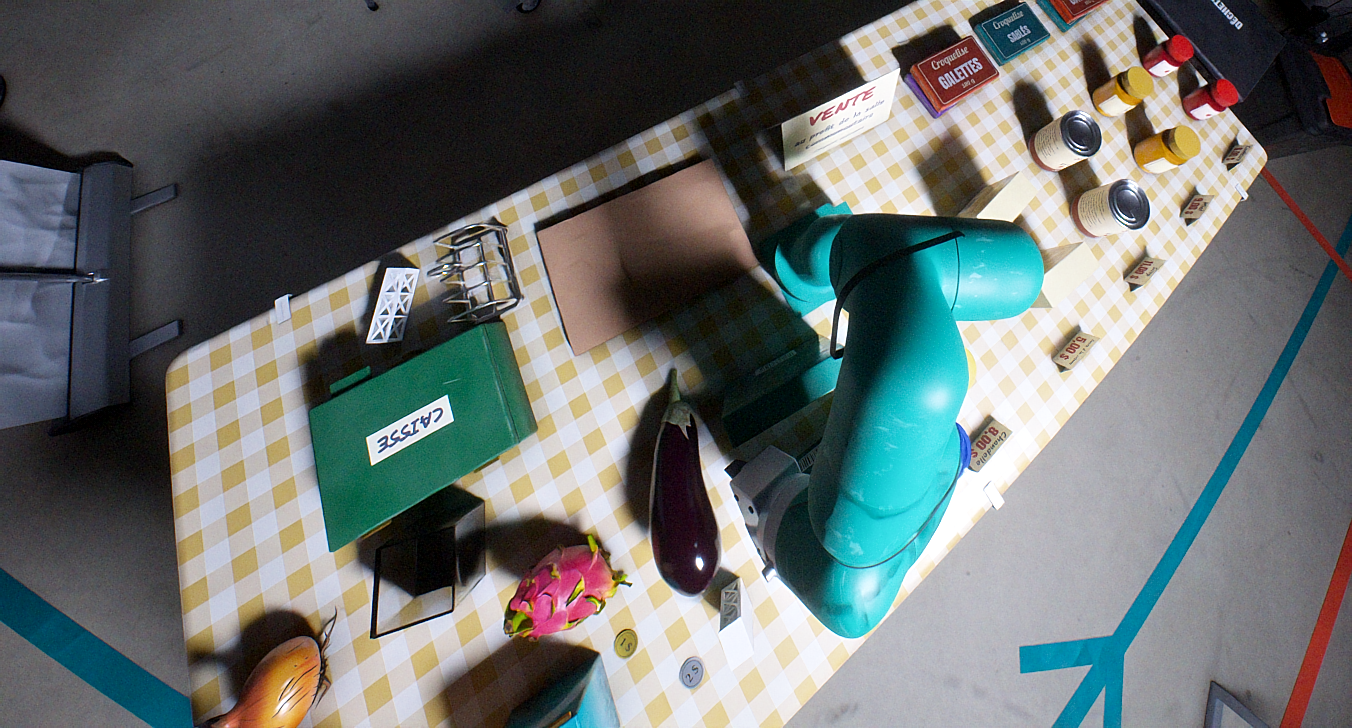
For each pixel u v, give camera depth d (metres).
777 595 0.517
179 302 0.965
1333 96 1.551
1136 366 1.412
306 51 1.341
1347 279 1.733
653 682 0.452
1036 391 0.706
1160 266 0.814
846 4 1.908
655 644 0.469
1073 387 0.719
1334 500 1.295
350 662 0.404
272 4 1.384
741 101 0.861
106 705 0.645
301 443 0.483
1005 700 0.937
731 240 0.720
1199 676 1.016
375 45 1.406
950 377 0.256
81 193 0.963
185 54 1.241
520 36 1.545
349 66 1.353
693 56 1.657
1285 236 1.780
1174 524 1.193
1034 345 0.743
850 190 0.821
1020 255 0.357
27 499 0.739
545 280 0.645
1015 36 1.034
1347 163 2.061
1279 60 1.747
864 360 0.263
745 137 0.829
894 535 0.271
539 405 0.566
